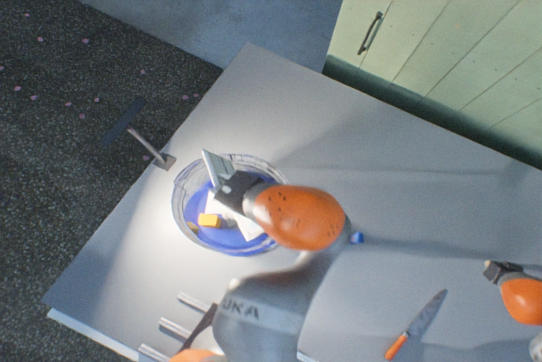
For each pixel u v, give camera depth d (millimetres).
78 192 2396
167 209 1530
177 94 2516
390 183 1555
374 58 1577
